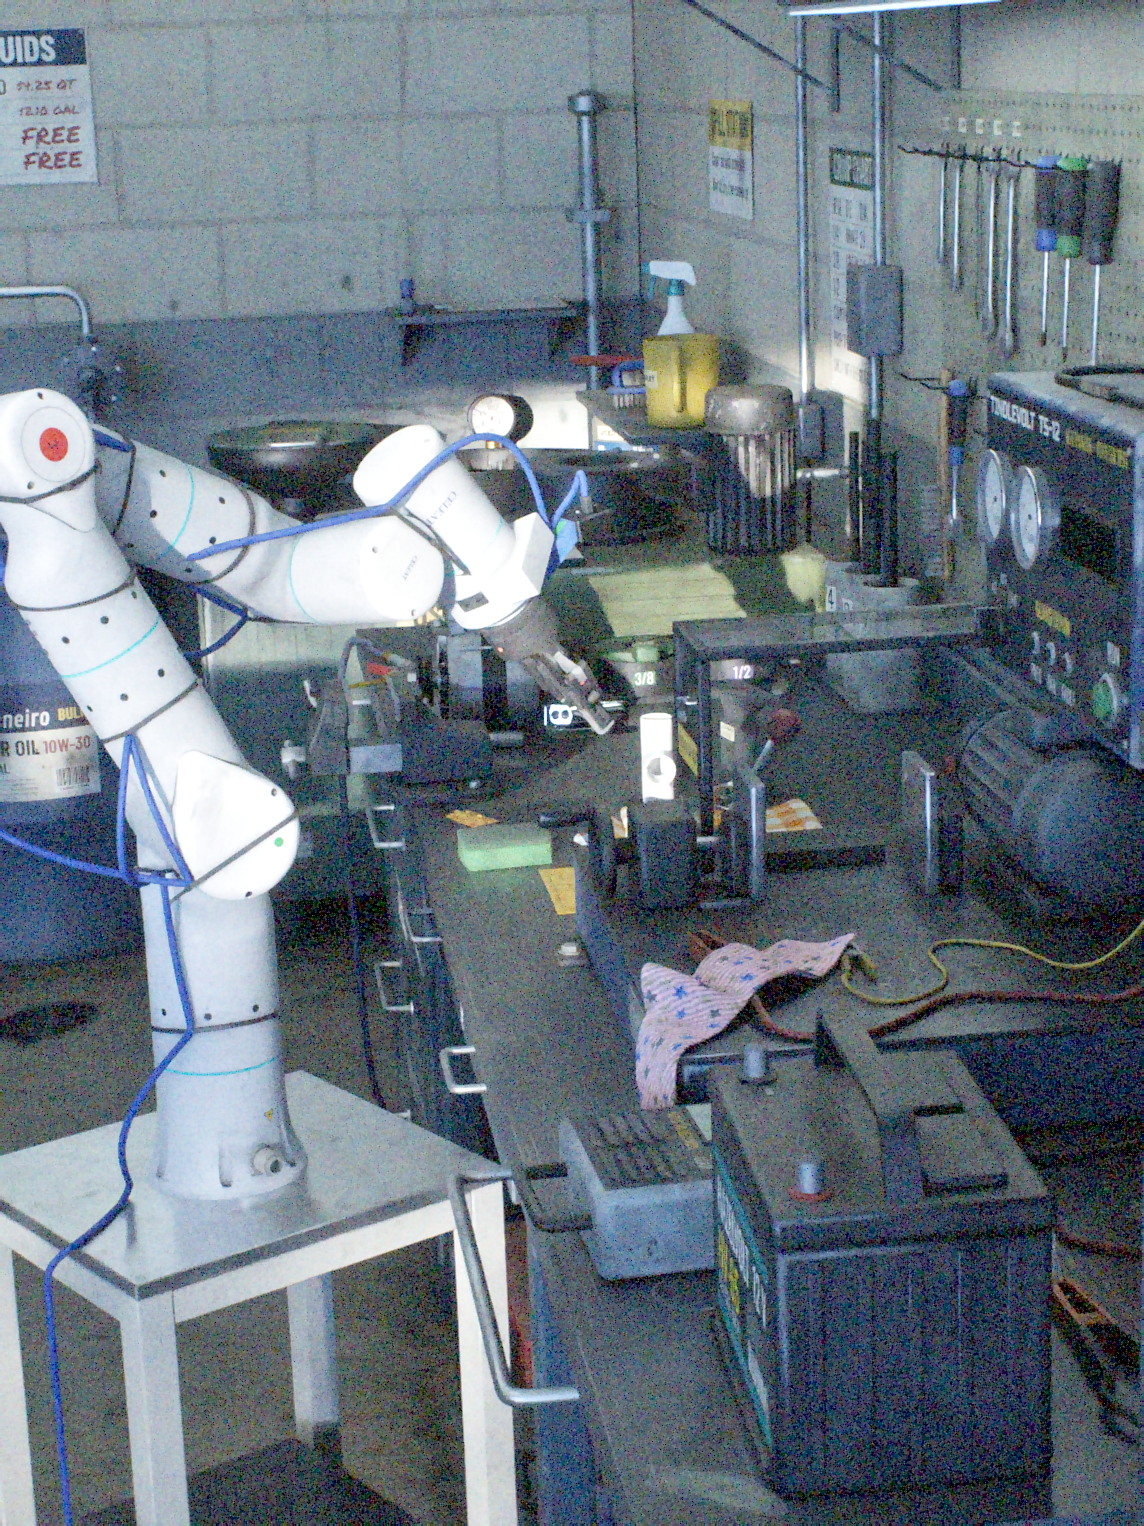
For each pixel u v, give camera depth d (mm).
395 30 5902
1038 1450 1697
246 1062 2662
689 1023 2243
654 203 5848
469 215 6017
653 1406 1813
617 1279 1993
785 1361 1666
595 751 3512
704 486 3879
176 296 5975
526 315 5829
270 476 5594
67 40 5809
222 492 2621
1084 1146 2211
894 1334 1669
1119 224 2856
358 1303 4066
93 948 5679
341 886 5675
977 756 2613
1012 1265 1663
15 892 5615
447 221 6013
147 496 2553
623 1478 1724
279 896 5663
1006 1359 1680
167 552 2594
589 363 5303
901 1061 1861
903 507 3925
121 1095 4923
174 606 6136
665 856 2538
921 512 3578
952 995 2278
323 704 3289
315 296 6014
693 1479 1719
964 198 3420
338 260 6002
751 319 4907
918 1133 1738
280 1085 2706
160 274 5959
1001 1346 1678
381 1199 2653
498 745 3537
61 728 5553
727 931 2487
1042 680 2400
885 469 3587
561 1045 2478
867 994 2309
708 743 2614
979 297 3384
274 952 2682
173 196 5923
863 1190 1675
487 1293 2173
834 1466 1686
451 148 5976
